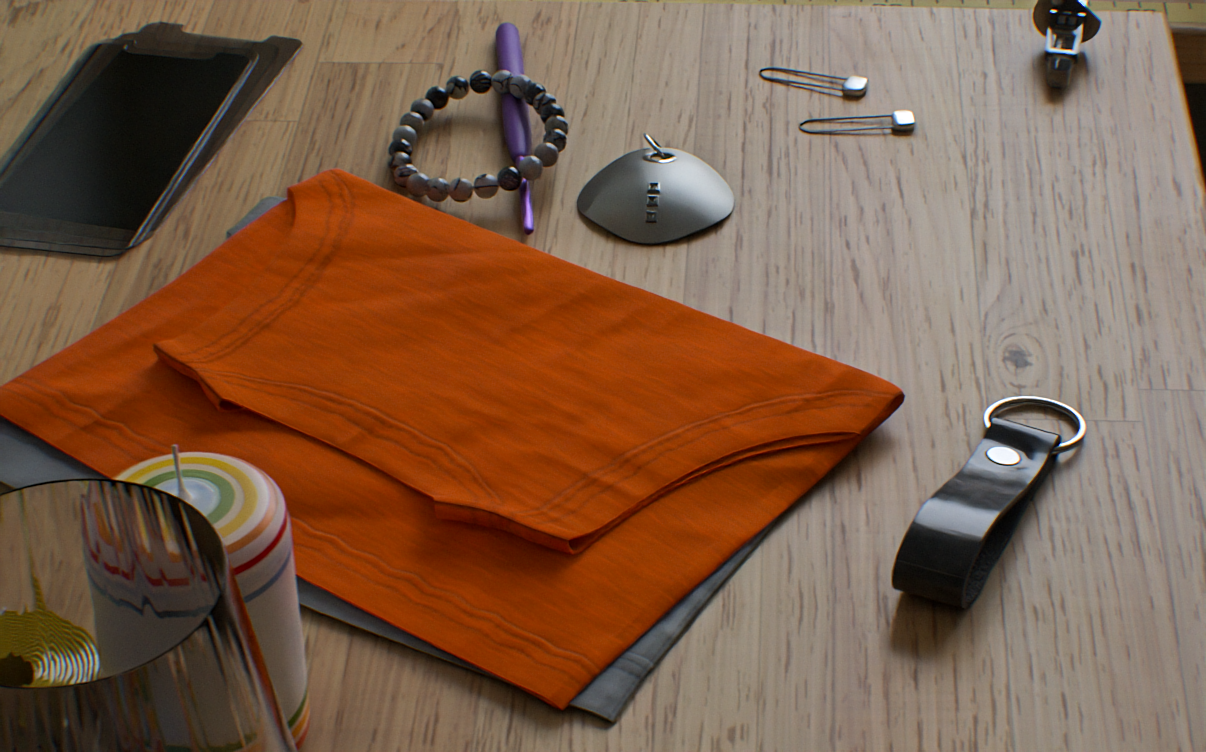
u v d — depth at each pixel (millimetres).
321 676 736
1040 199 922
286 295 867
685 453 798
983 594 758
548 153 923
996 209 917
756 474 795
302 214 904
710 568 764
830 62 999
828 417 810
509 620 746
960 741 711
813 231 908
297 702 702
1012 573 765
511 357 838
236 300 866
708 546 770
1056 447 803
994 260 892
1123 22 1021
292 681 696
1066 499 791
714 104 976
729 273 889
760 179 935
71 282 892
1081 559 770
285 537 677
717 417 811
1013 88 982
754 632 747
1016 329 861
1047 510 788
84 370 844
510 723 720
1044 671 732
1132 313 867
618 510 777
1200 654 736
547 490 785
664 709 723
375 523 781
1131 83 984
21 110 983
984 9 1030
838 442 806
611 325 851
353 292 868
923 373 843
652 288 883
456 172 942
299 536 777
